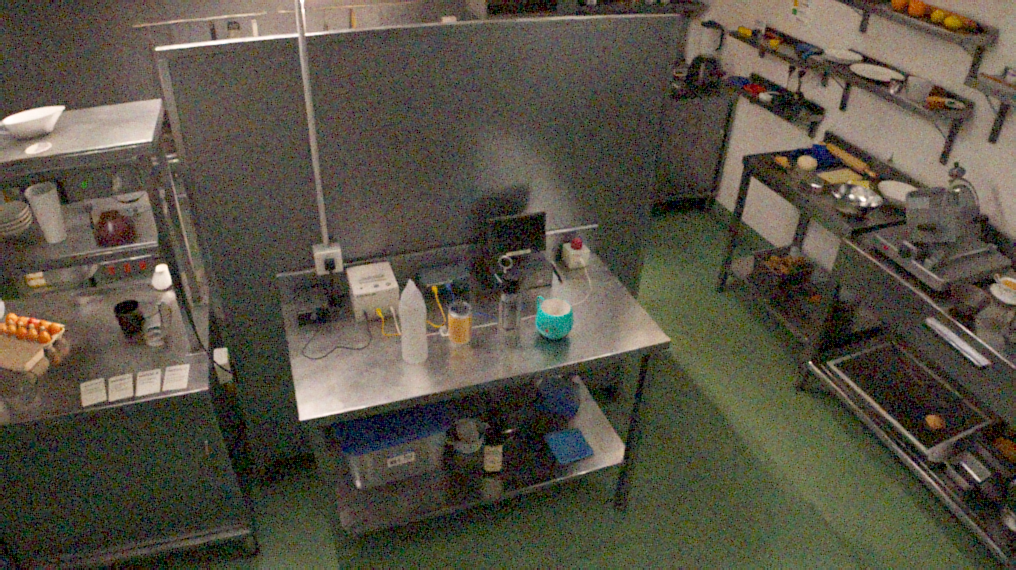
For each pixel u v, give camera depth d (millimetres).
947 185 3079
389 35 1995
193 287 2294
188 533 2321
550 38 2176
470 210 2424
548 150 2401
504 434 2685
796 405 3289
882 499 2792
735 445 3063
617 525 2687
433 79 2118
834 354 3313
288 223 2209
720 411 3248
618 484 2696
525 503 2769
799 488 2851
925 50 3051
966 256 2673
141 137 1718
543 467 2549
